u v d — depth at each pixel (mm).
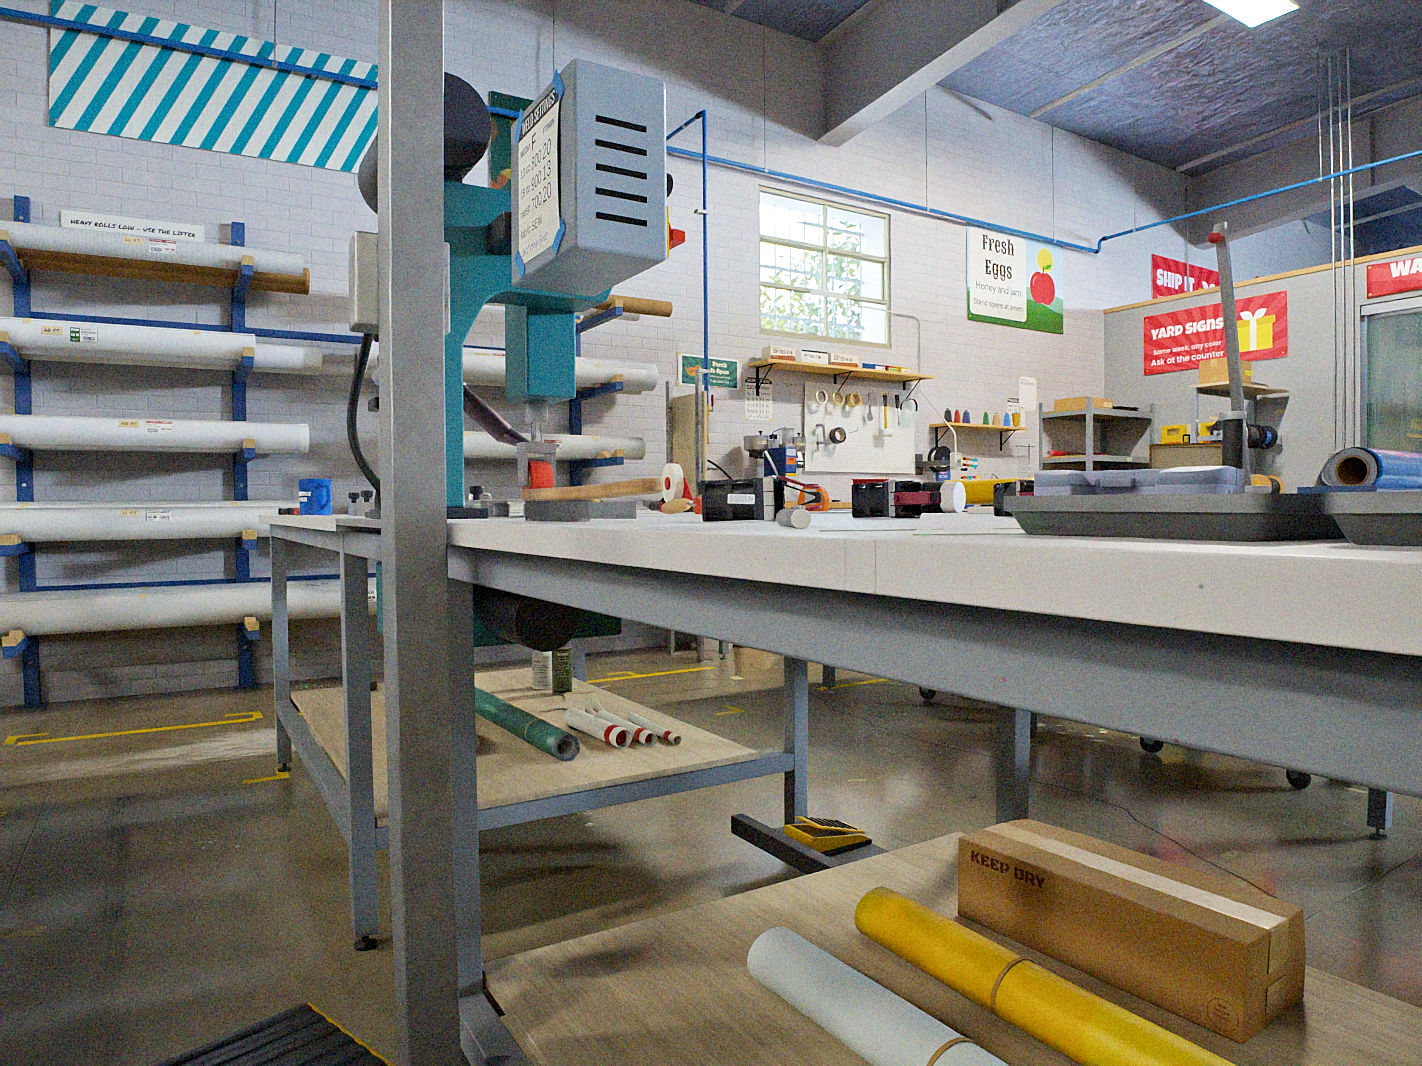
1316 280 6432
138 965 1659
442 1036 936
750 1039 1010
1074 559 299
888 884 1433
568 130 1082
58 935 1769
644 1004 1086
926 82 5494
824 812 2542
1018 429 7109
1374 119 7375
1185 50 6368
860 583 392
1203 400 7207
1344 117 7431
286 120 4433
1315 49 6348
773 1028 1032
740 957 1202
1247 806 2517
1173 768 2905
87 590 3922
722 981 1139
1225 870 2075
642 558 568
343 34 4573
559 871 2136
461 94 1270
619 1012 1068
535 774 2049
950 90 6898
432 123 909
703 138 5000
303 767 2998
